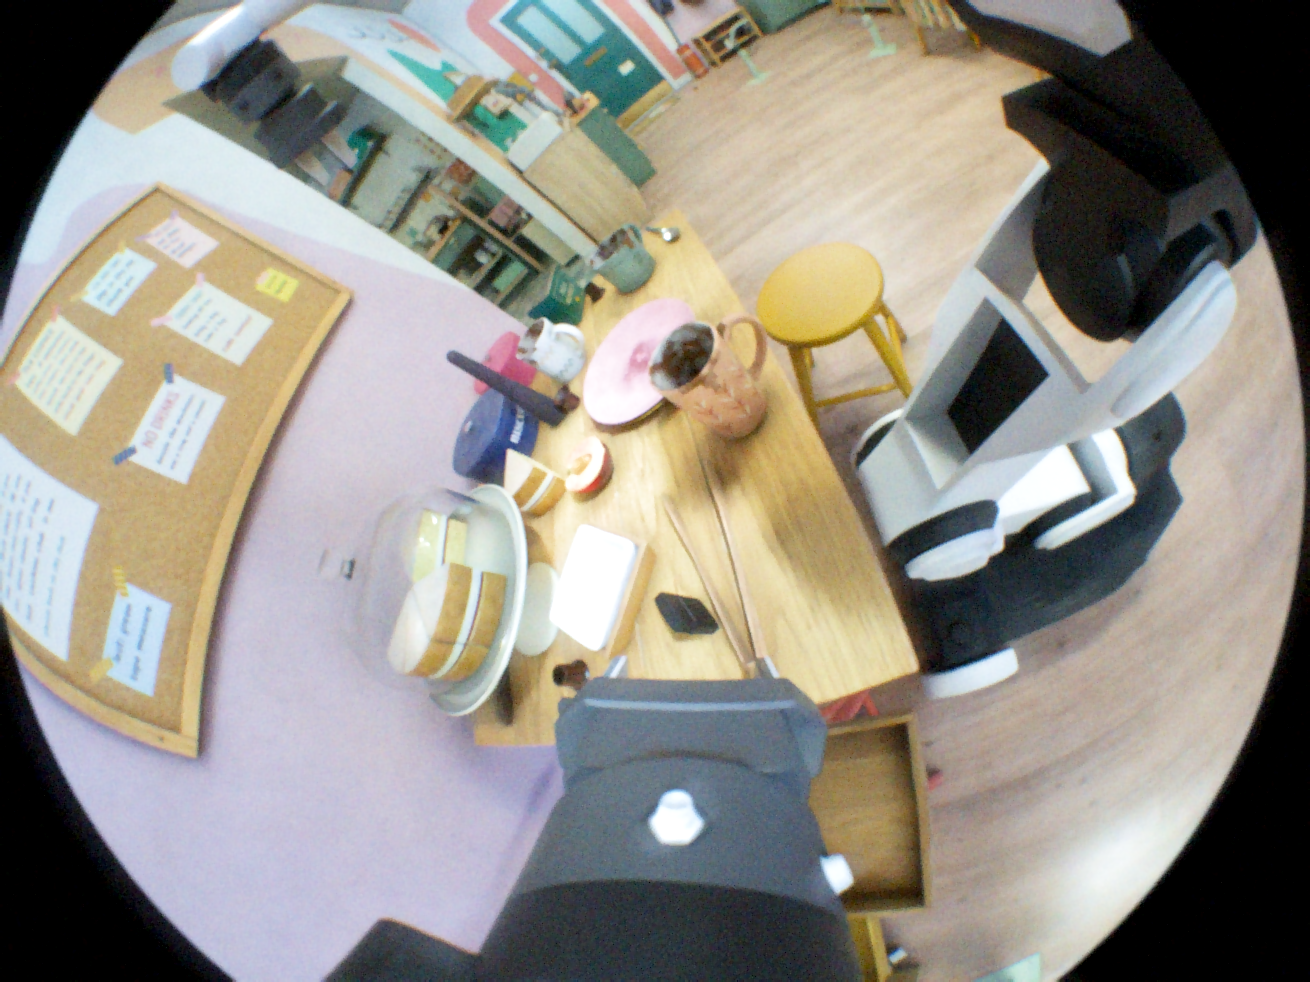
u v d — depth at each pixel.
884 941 0.426
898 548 0.382
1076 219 0.126
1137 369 0.120
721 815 0.070
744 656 0.296
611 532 0.416
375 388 0.690
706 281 0.530
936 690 0.572
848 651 0.259
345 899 0.229
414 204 3.005
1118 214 0.090
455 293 1.034
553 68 3.119
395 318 0.808
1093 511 0.385
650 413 0.502
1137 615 0.418
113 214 0.213
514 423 0.637
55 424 0.144
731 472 0.390
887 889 0.292
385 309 0.793
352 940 0.188
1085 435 0.177
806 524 0.320
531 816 0.502
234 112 0.183
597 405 0.550
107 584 0.188
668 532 0.414
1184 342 0.089
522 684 0.472
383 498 0.609
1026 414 0.205
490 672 0.351
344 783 0.338
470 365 0.519
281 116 0.227
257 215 0.553
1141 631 0.398
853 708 0.587
